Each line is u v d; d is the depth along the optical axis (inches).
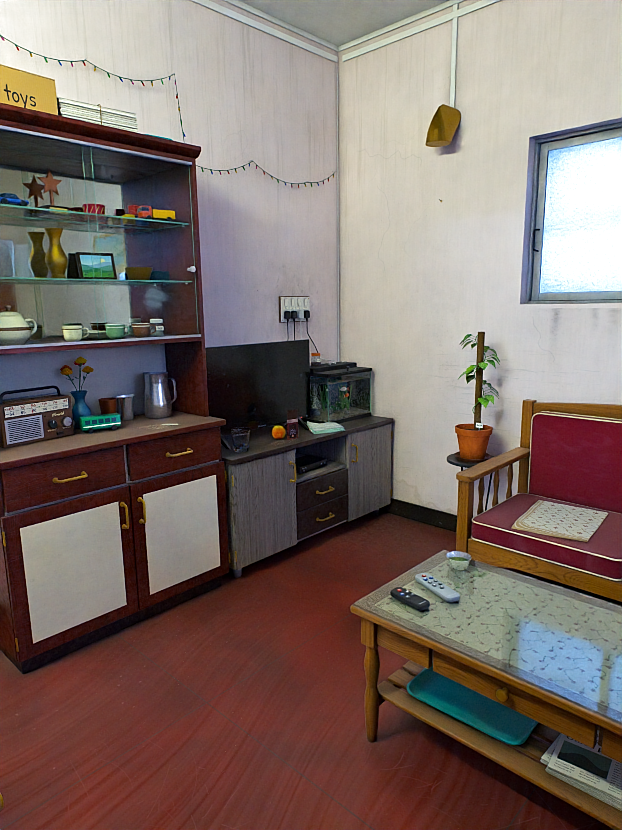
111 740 69.02
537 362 110.67
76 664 83.66
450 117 111.72
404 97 121.56
